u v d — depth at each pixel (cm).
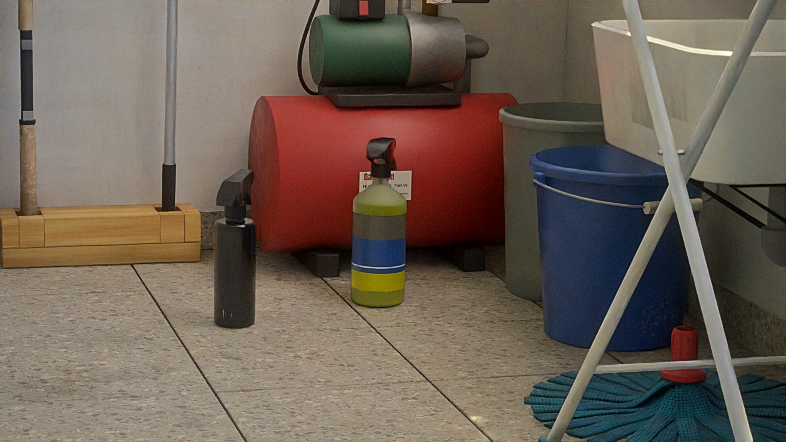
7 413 250.4
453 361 279.9
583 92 353.9
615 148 303.9
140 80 341.8
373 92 333.4
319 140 325.3
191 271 333.0
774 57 226.9
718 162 230.4
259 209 339.6
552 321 291.8
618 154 304.0
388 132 329.0
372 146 307.0
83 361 275.5
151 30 340.6
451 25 335.6
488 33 357.0
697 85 228.8
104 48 339.0
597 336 222.3
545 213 288.6
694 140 195.2
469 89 353.8
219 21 343.4
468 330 297.6
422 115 332.7
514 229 317.5
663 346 289.2
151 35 340.7
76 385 263.6
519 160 313.6
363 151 326.6
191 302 311.2
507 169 317.5
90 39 338.1
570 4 358.8
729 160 230.1
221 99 346.2
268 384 266.2
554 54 361.2
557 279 288.7
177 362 276.1
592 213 281.9
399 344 288.5
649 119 243.7
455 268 339.9
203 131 346.5
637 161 303.5
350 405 257.3
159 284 323.0
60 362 274.7
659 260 284.0
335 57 328.4
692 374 255.5
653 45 238.7
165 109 338.0
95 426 245.8
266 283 325.4
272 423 248.7
